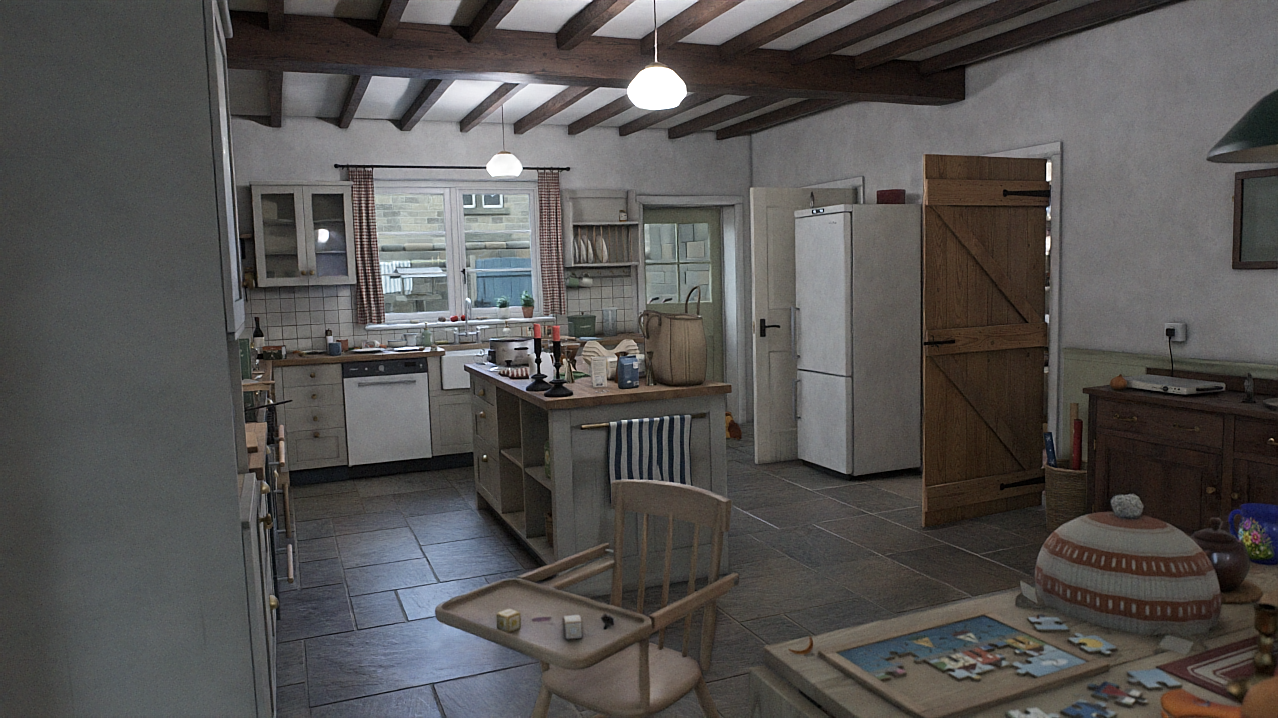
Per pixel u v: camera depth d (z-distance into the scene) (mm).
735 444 7256
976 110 5439
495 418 4838
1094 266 4723
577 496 3879
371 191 6736
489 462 5060
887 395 5929
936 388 4751
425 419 6496
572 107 6564
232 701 2044
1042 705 1362
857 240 5738
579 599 1842
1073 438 4503
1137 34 4392
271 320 6599
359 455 6338
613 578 2158
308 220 6353
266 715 2098
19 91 1792
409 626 3672
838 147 6791
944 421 4793
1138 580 1606
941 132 5737
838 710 1397
